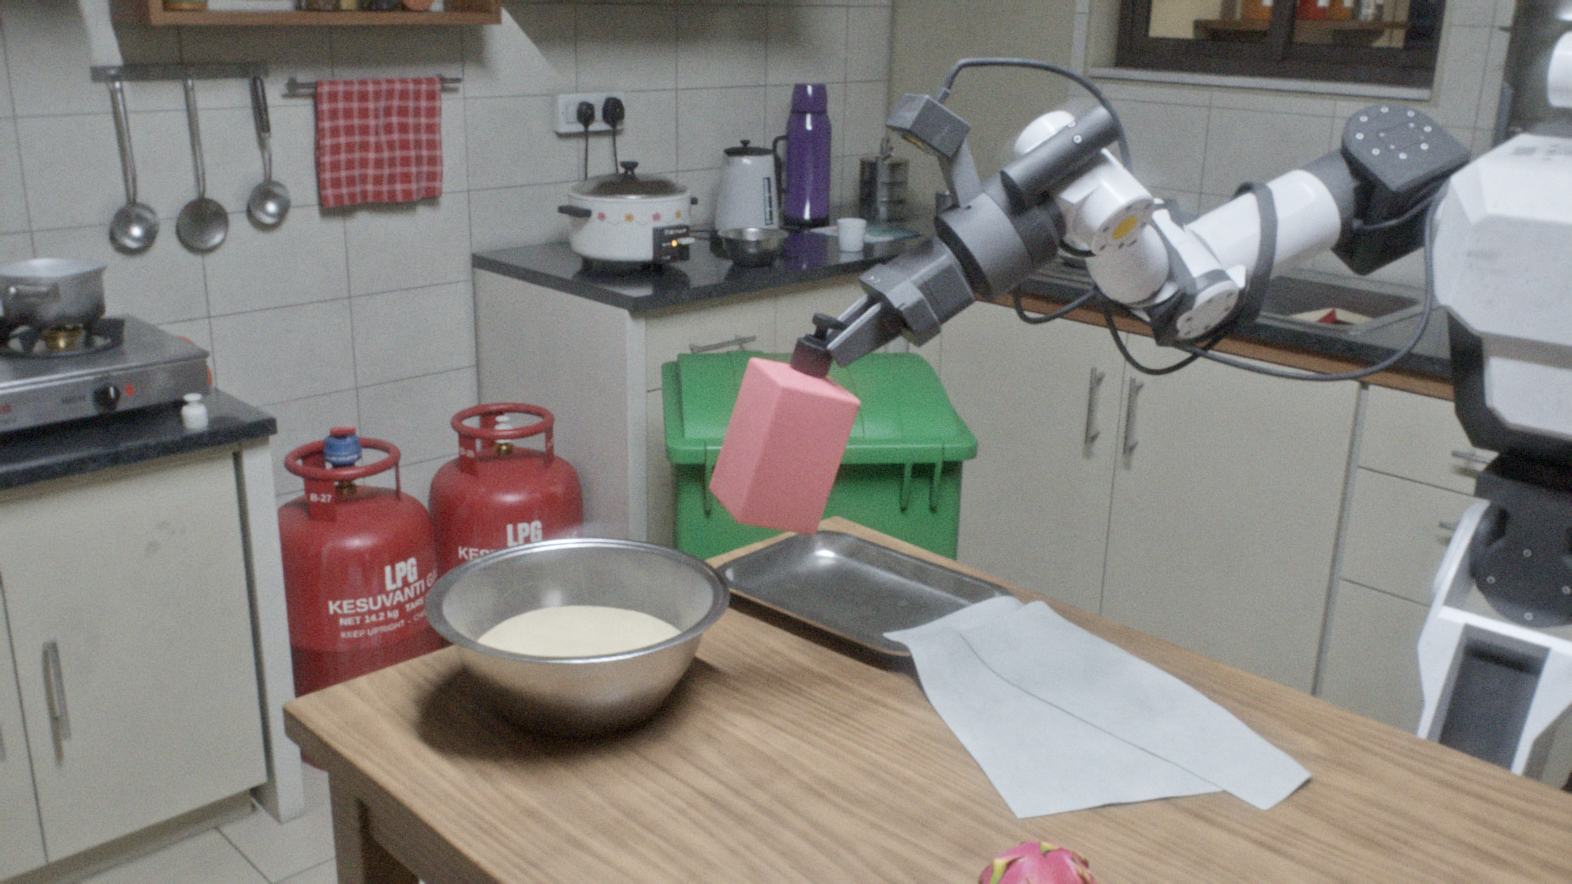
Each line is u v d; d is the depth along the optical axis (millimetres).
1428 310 1378
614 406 2871
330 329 2952
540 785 1107
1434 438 2476
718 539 2241
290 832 2483
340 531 2523
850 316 1199
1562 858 1042
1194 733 1188
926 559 1563
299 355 2917
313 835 2476
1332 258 3129
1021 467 3160
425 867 1153
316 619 2537
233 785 2433
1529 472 1425
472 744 1164
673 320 2884
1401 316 2709
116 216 2586
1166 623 2962
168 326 2715
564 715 1144
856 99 3887
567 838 1039
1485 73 2824
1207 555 2857
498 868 1002
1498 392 1376
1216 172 3289
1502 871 1025
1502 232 1315
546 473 2828
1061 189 1155
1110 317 1420
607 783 1112
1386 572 2590
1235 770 1143
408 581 2589
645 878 995
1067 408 3036
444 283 3117
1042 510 3141
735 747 1169
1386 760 1171
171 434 2185
